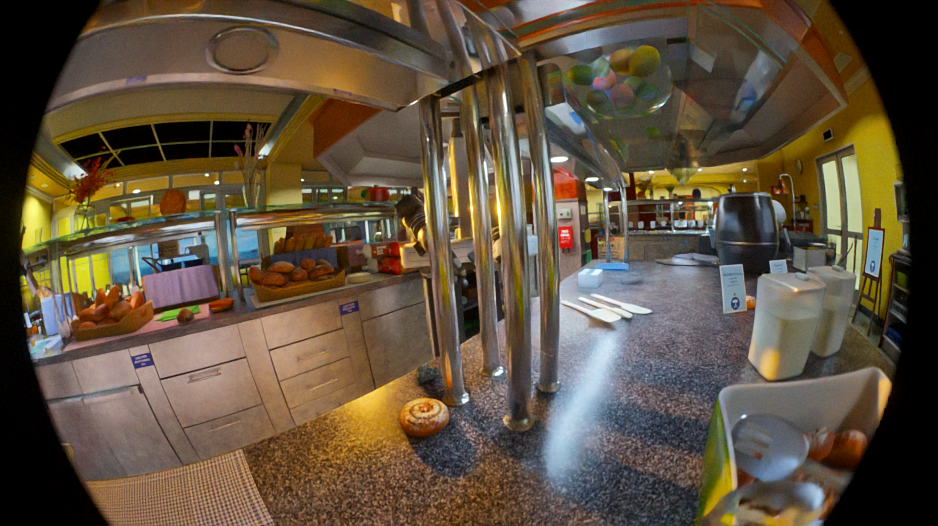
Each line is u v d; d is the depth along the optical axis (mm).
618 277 1074
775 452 57
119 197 1977
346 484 207
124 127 1136
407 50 191
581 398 343
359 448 270
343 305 1473
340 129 1707
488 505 187
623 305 690
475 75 273
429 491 208
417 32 178
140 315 637
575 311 729
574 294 902
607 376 385
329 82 194
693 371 324
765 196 616
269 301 1224
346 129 1651
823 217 1586
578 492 184
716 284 734
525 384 294
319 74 176
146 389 517
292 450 245
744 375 253
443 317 354
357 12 138
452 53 217
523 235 276
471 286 2887
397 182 4243
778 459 51
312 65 161
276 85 203
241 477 170
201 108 1956
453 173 1235
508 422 310
